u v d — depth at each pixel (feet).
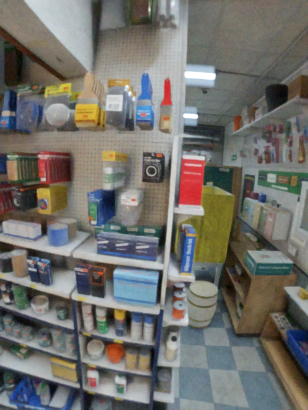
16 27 1.981
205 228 7.840
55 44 2.359
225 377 4.771
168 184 3.721
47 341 3.550
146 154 2.758
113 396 3.307
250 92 9.067
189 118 16.424
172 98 3.440
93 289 3.042
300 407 3.892
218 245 7.878
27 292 3.829
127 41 3.327
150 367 3.363
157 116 3.532
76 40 2.679
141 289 2.924
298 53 5.220
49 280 3.178
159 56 3.317
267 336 5.955
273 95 6.549
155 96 3.470
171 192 2.753
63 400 3.662
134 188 3.815
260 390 4.393
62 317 3.478
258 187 9.937
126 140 3.679
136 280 2.902
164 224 3.861
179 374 4.908
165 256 2.924
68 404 3.512
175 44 3.235
